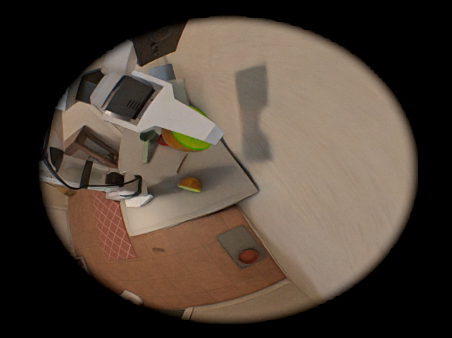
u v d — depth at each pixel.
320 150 0.088
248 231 0.882
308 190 0.129
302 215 0.161
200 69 0.194
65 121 0.363
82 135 0.566
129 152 0.331
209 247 0.807
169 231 0.861
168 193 0.265
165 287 0.509
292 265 0.333
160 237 0.820
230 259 0.749
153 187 0.271
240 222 0.935
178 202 0.255
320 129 0.077
